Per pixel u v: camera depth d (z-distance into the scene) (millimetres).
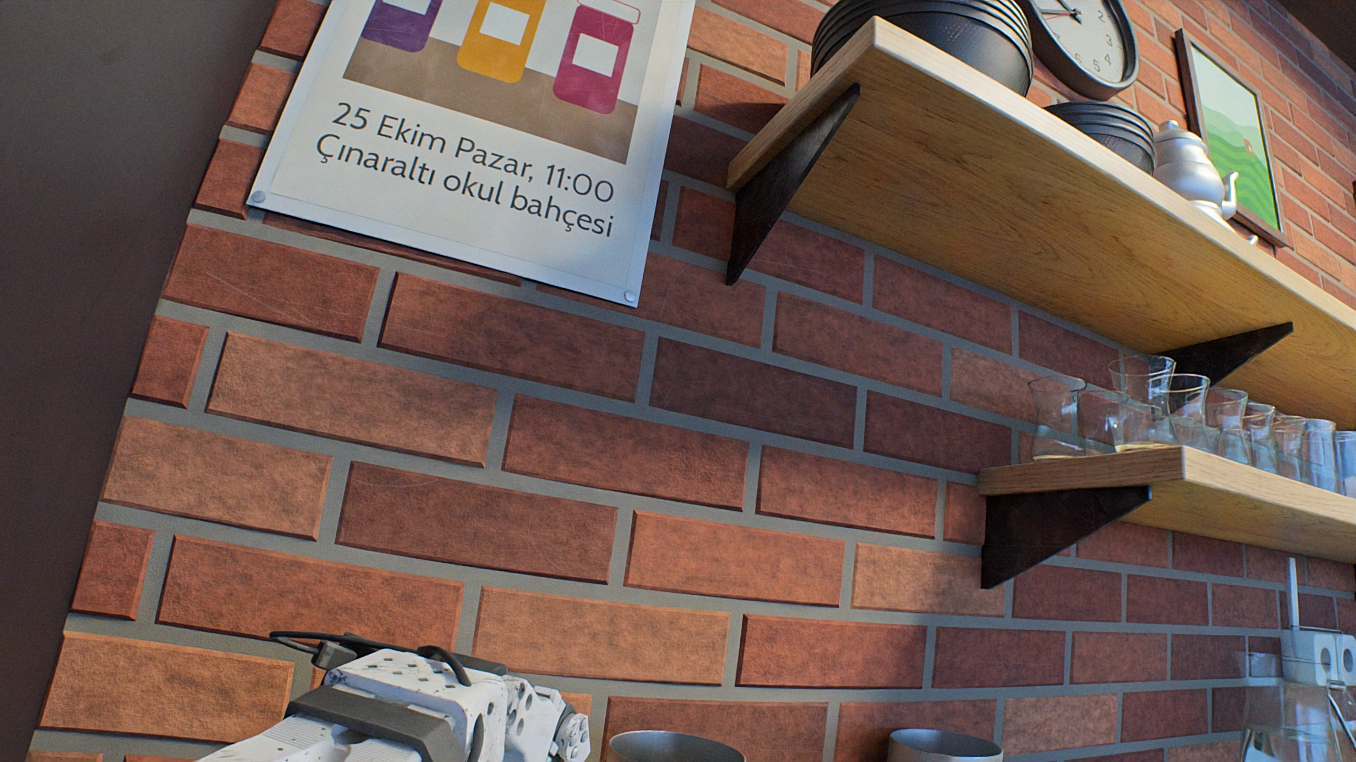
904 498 657
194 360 435
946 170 555
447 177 528
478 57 556
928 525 662
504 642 489
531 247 546
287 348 463
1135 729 747
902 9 515
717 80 661
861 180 592
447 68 543
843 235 689
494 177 544
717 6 683
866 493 639
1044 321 795
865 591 621
